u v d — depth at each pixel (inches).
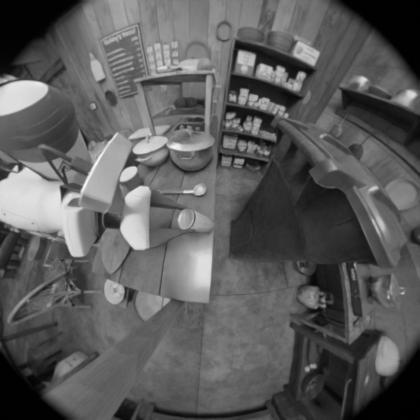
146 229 6.80
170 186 19.14
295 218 11.73
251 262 43.44
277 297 35.40
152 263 12.67
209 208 17.31
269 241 17.17
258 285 38.49
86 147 3.91
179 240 14.54
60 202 2.60
